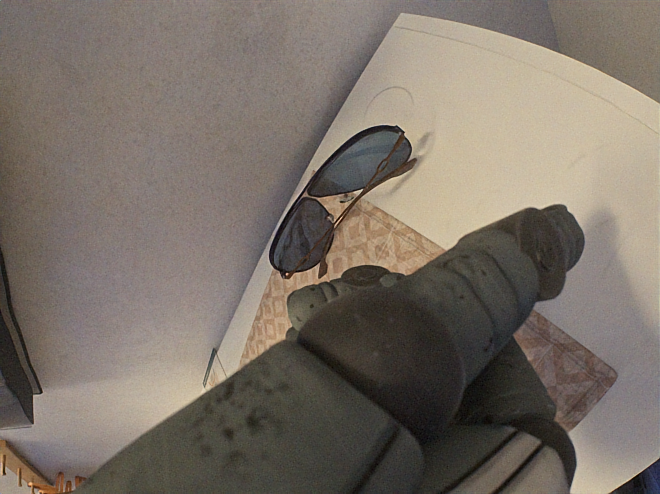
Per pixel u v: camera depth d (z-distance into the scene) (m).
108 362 0.322
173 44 0.162
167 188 0.237
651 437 0.077
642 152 0.098
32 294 0.201
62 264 0.210
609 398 0.101
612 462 0.089
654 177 0.094
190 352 0.409
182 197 0.252
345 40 0.230
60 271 0.212
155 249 0.269
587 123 0.120
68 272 0.219
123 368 0.346
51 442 0.345
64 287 0.224
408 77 0.211
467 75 0.174
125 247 0.246
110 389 0.357
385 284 0.076
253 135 0.252
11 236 0.160
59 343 0.254
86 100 0.149
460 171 0.178
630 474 0.079
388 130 0.170
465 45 0.174
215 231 0.299
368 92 0.240
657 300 0.091
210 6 0.157
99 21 0.120
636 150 0.100
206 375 0.449
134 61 0.154
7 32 0.079
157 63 0.165
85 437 0.397
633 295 0.101
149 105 0.183
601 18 0.237
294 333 0.087
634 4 0.166
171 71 0.175
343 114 0.261
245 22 0.179
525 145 0.148
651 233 0.095
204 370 0.462
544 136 0.139
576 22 0.288
